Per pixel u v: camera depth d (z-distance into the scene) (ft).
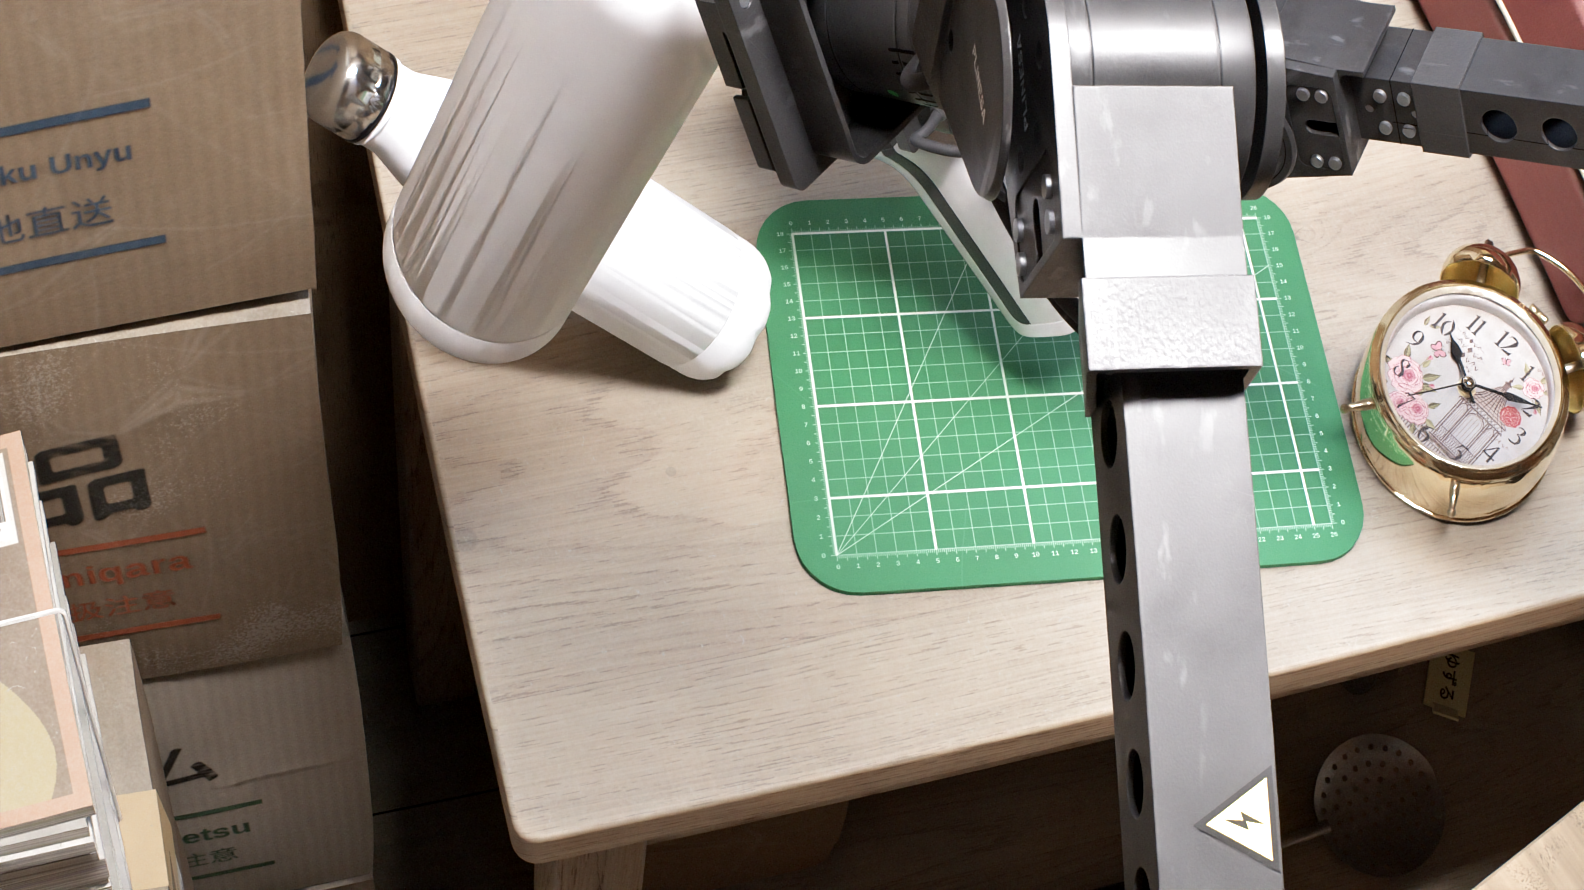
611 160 3.038
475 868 6.538
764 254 4.397
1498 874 4.283
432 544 6.129
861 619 4.070
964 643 4.067
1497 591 4.221
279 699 4.720
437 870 6.523
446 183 3.184
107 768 3.949
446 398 4.197
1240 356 2.037
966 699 4.017
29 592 3.567
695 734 3.937
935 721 3.992
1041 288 2.174
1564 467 4.366
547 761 3.887
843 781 3.948
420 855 6.539
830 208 4.462
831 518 4.145
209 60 3.330
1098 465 2.143
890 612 4.082
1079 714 4.024
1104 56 2.076
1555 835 4.331
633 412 4.221
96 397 3.823
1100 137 2.056
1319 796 6.117
